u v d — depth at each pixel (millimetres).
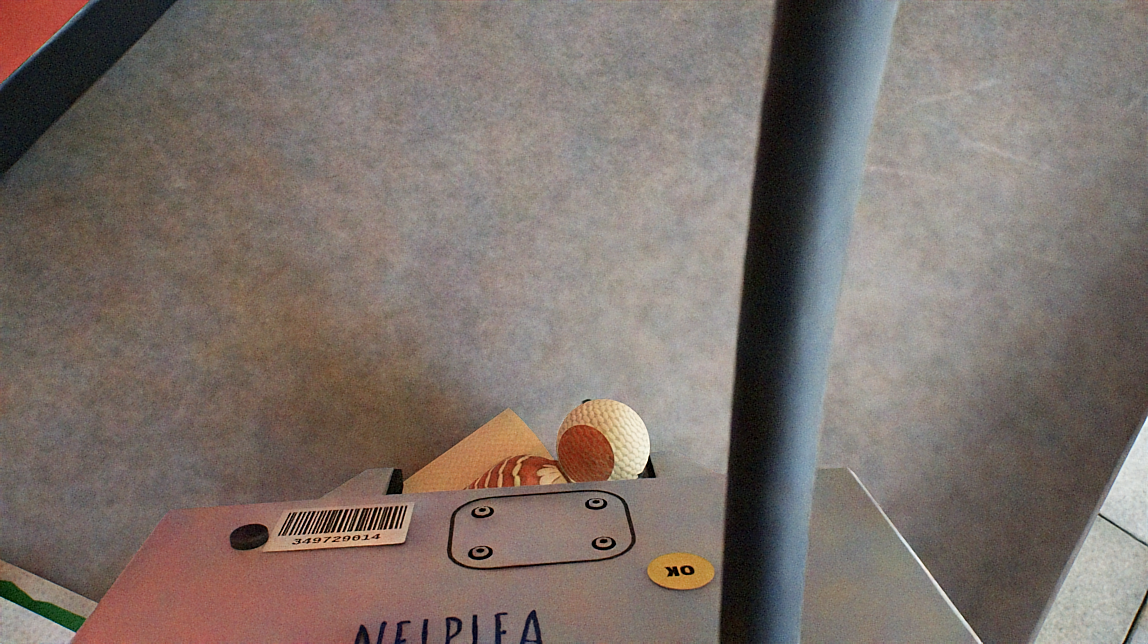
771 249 53
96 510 253
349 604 142
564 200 289
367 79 295
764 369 58
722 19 311
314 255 277
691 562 149
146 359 265
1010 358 287
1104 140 310
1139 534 1225
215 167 282
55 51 251
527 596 143
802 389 58
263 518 169
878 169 301
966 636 131
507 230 285
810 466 62
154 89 288
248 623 139
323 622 138
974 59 315
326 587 147
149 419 261
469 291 278
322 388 267
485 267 281
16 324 265
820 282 54
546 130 295
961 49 316
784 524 63
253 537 159
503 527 162
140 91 287
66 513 252
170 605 144
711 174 296
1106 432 283
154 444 259
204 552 158
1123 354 290
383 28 300
